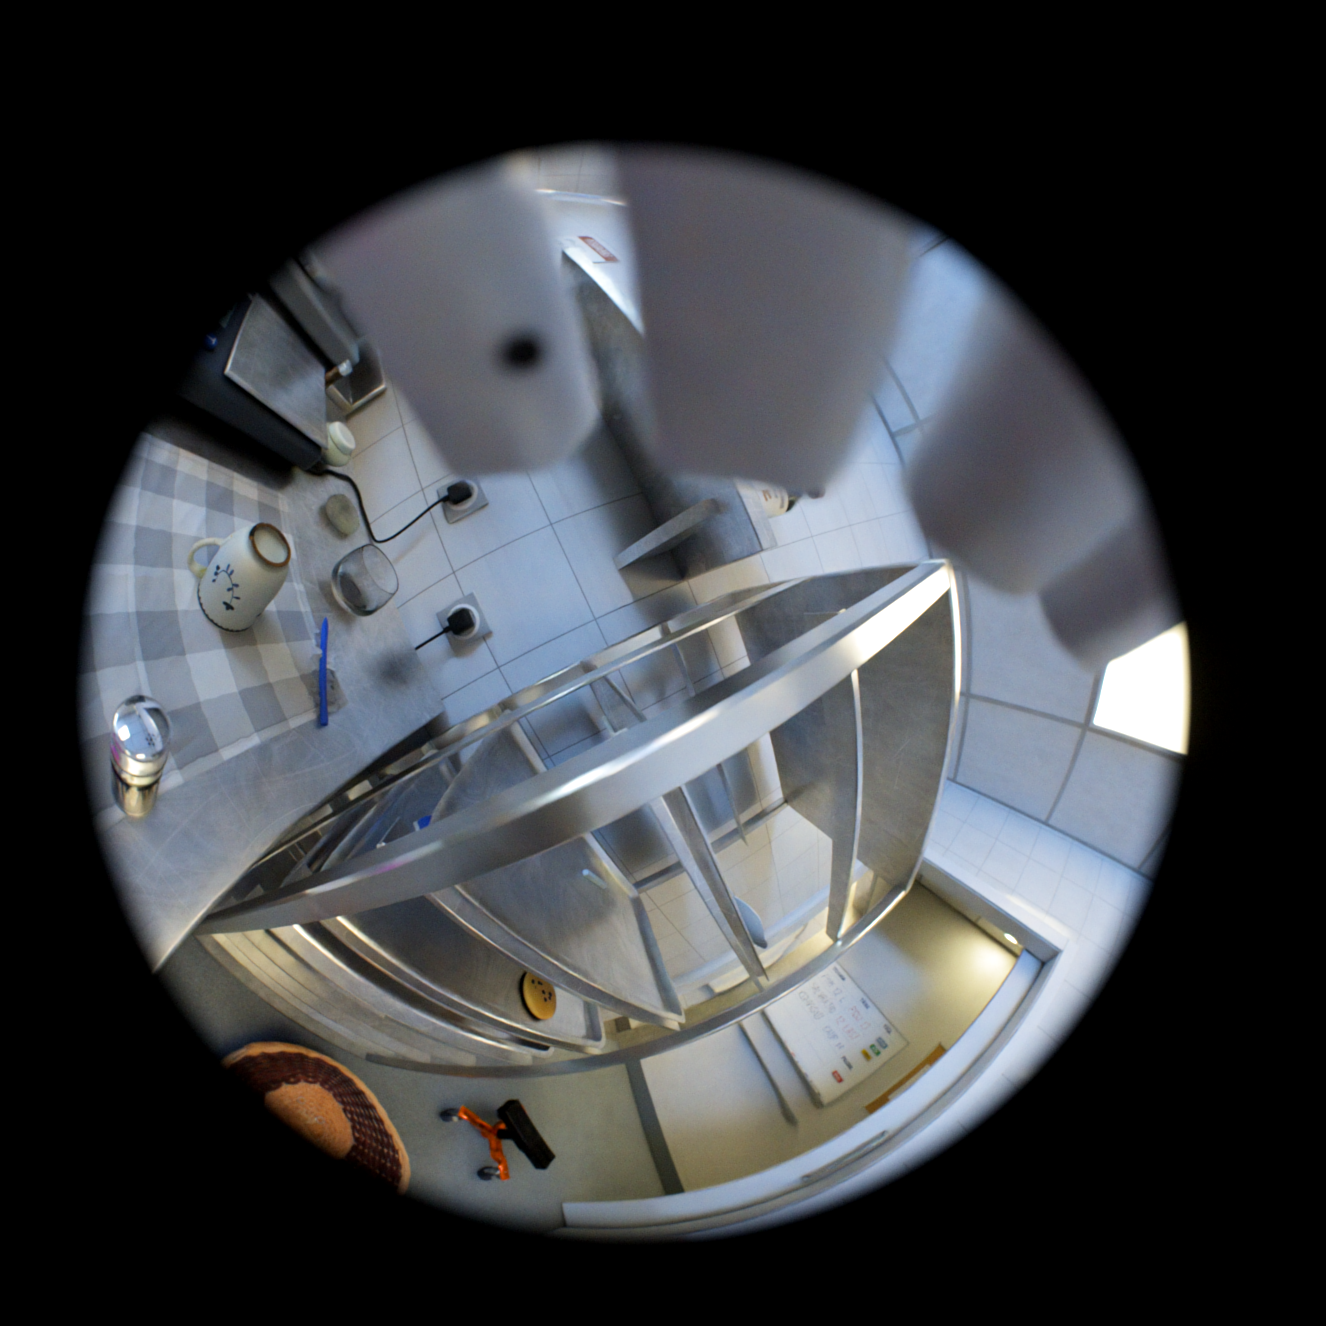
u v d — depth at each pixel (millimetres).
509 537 443
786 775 586
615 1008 187
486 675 485
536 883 247
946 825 796
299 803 121
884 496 623
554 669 512
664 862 669
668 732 104
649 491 452
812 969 263
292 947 92
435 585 428
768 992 262
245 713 93
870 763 321
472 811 106
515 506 432
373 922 148
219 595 63
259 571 84
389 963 132
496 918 139
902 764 262
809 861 854
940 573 134
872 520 624
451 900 133
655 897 695
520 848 97
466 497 389
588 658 448
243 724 89
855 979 961
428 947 185
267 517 117
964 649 737
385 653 325
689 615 471
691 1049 979
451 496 372
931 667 190
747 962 213
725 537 345
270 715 118
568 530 465
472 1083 316
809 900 940
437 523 403
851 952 1152
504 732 397
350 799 384
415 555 405
